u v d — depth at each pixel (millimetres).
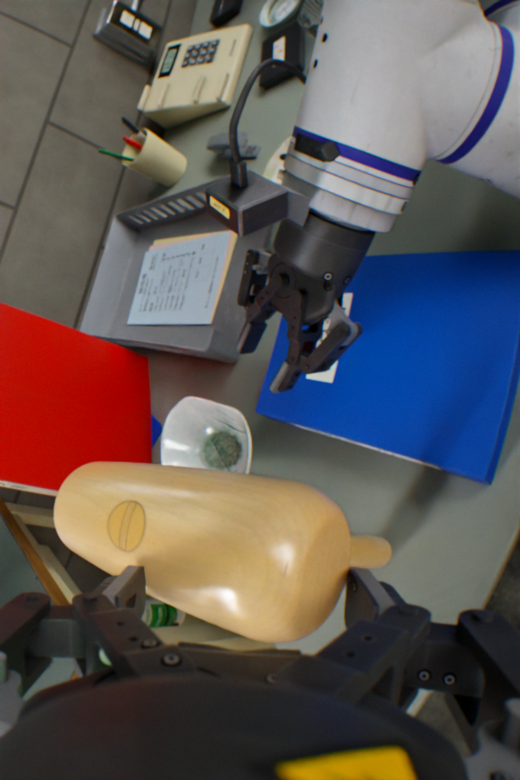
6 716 74
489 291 190
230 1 586
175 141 723
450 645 58
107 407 601
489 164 140
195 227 619
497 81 106
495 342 184
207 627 530
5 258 765
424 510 241
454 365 214
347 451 325
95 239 805
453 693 54
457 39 109
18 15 648
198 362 562
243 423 412
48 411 556
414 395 243
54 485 522
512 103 107
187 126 691
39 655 118
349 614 103
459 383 208
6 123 702
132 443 598
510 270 174
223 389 506
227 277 532
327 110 185
